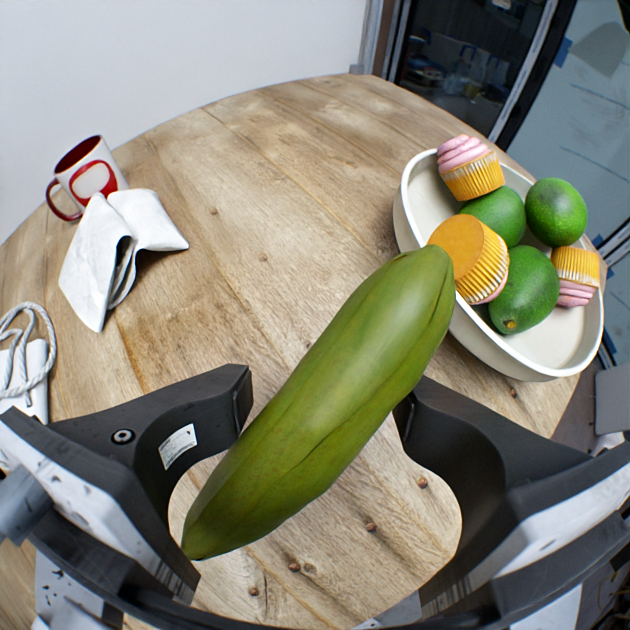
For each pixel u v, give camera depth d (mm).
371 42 401
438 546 152
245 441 76
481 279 147
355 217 275
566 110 569
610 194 606
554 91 552
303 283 241
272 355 215
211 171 305
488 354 143
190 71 316
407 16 810
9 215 254
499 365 143
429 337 69
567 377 208
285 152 321
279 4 258
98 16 109
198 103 388
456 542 151
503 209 176
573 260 150
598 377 937
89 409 187
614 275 775
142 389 199
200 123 365
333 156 320
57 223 279
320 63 439
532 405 198
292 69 425
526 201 173
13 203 248
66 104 207
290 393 74
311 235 263
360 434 70
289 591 137
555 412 194
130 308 227
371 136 348
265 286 239
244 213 274
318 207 279
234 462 74
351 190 292
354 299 78
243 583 138
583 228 141
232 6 227
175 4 172
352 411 68
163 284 238
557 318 186
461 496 55
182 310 228
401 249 178
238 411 80
